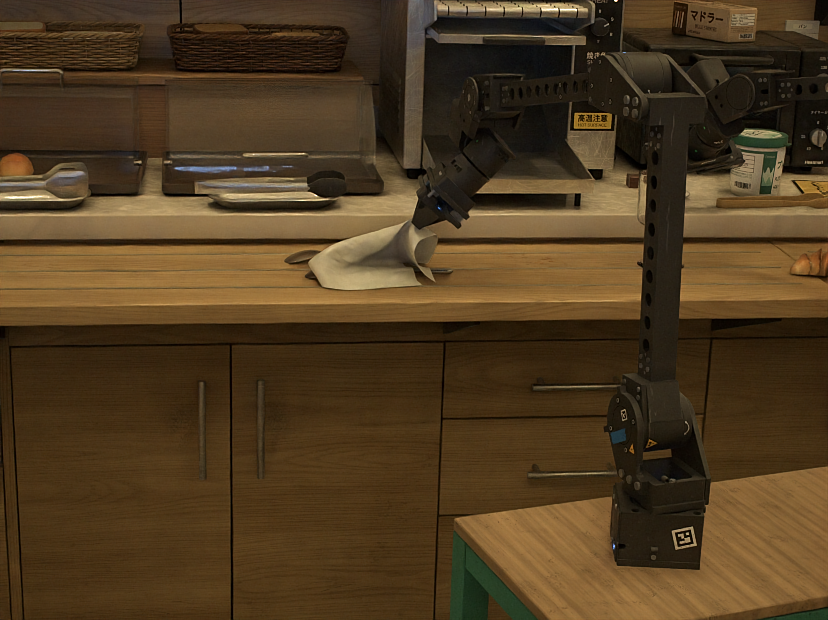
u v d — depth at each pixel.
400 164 2.761
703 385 2.580
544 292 2.185
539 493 2.599
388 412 2.520
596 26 2.570
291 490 2.539
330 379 2.490
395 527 2.583
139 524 2.522
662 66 1.751
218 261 2.290
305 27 2.894
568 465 2.591
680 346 2.553
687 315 2.180
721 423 2.605
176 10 2.896
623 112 1.710
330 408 2.505
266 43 2.728
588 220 2.441
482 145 2.164
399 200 2.488
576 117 2.630
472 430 2.549
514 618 1.730
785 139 2.556
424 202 2.174
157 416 2.471
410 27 2.548
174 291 2.134
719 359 2.569
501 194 2.553
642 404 1.747
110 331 2.419
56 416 2.449
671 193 1.709
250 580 2.578
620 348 2.540
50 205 2.349
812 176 2.774
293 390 2.488
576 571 1.746
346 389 2.499
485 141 2.164
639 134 2.751
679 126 1.693
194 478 2.510
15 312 2.053
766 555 1.800
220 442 2.498
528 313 2.148
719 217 2.468
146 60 2.867
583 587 1.709
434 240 2.232
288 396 2.489
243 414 2.489
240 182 2.398
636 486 1.747
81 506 2.499
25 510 2.489
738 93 2.279
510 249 2.409
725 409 2.598
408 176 2.648
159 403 2.465
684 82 1.734
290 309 2.101
